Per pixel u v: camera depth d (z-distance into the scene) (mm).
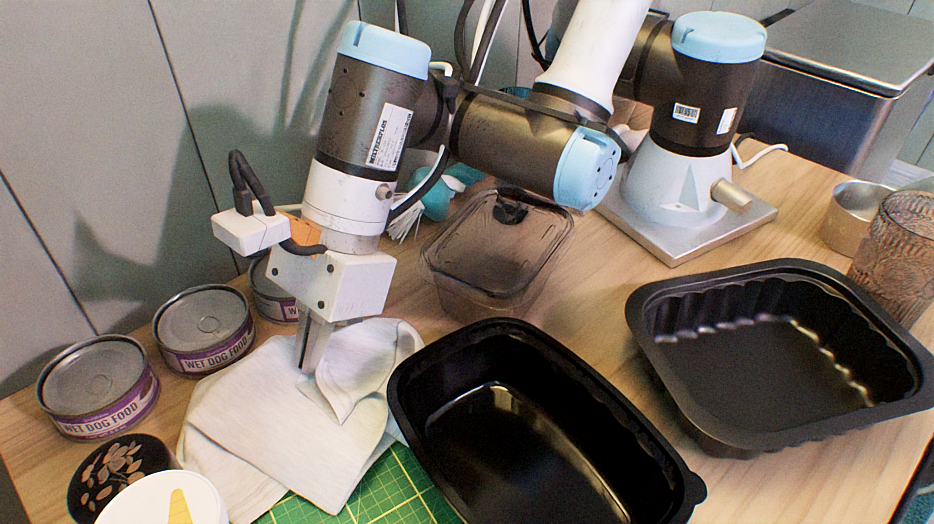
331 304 425
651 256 671
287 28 583
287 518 444
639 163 690
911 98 1175
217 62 552
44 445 493
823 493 462
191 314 555
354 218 422
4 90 451
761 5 1325
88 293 575
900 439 498
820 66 1122
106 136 517
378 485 464
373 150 408
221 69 558
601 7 417
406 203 477
